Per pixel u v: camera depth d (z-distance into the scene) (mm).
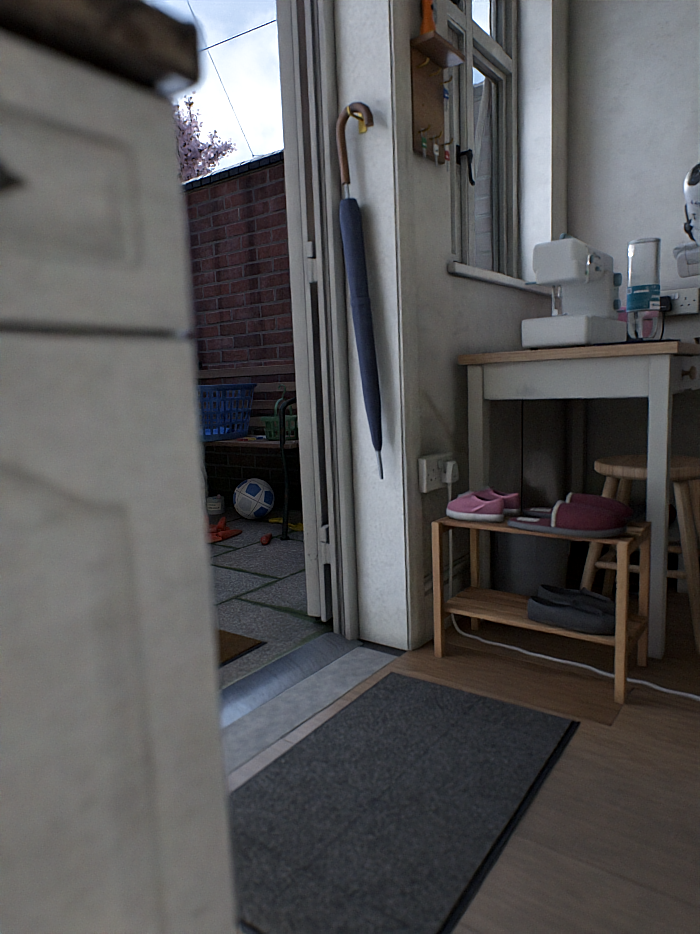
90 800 368
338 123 1487
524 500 2233
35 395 330
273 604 2020
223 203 3507
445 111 1651
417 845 940
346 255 1511
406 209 1495
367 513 1650
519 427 2162
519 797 1038
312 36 1532
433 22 1474
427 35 1454
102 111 352
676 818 987
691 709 1299
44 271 331
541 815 1006
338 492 1649
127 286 370
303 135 1616
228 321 3610
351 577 1685
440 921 807
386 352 1549
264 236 3361
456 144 2014
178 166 395
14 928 336
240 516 3403
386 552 1631
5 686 326
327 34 1497
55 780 350
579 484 2482
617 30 2255
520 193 2356
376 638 1689
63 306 340
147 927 412
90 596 362
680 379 1581
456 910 829
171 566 406
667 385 1437
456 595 1671
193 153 8895
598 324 1627
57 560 345
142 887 407
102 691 371
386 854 925
